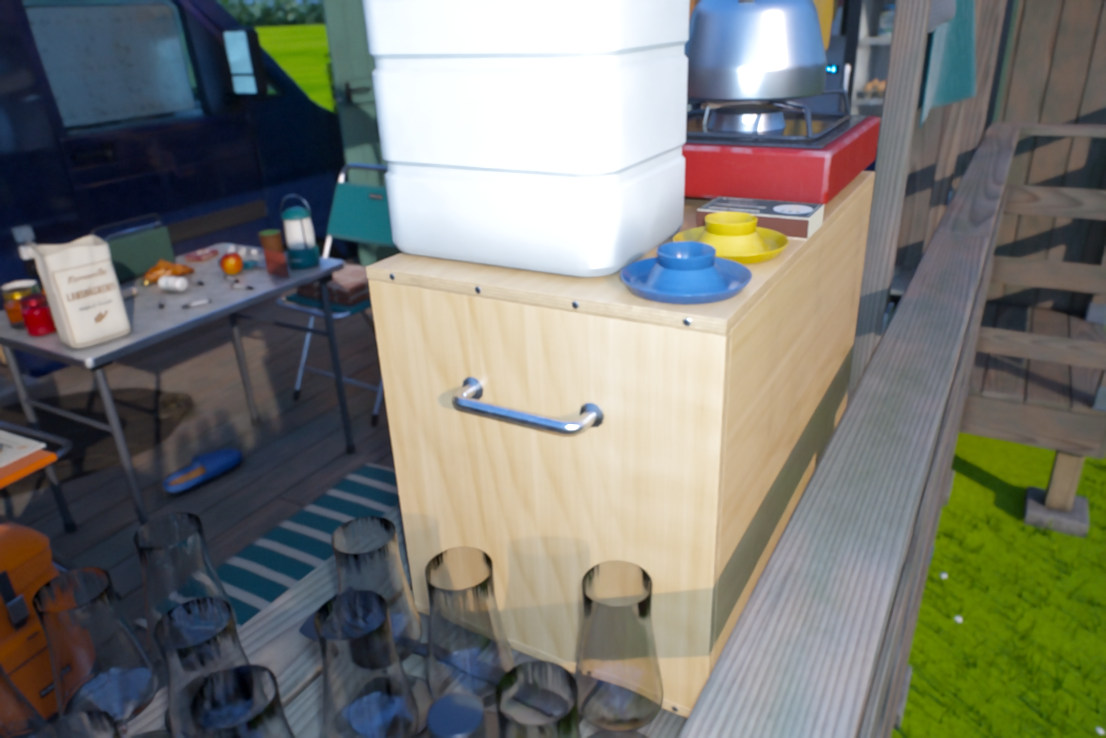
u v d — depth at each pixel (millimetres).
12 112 3364
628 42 604
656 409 628
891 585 635
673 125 709
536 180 647
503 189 662
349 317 4166
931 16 1421
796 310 765
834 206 868
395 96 680
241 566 2288
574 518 717
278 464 2815
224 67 4221
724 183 841
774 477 813
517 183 657
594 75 592
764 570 658
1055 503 3216
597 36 581
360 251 4796
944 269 1352
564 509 719
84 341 1977
